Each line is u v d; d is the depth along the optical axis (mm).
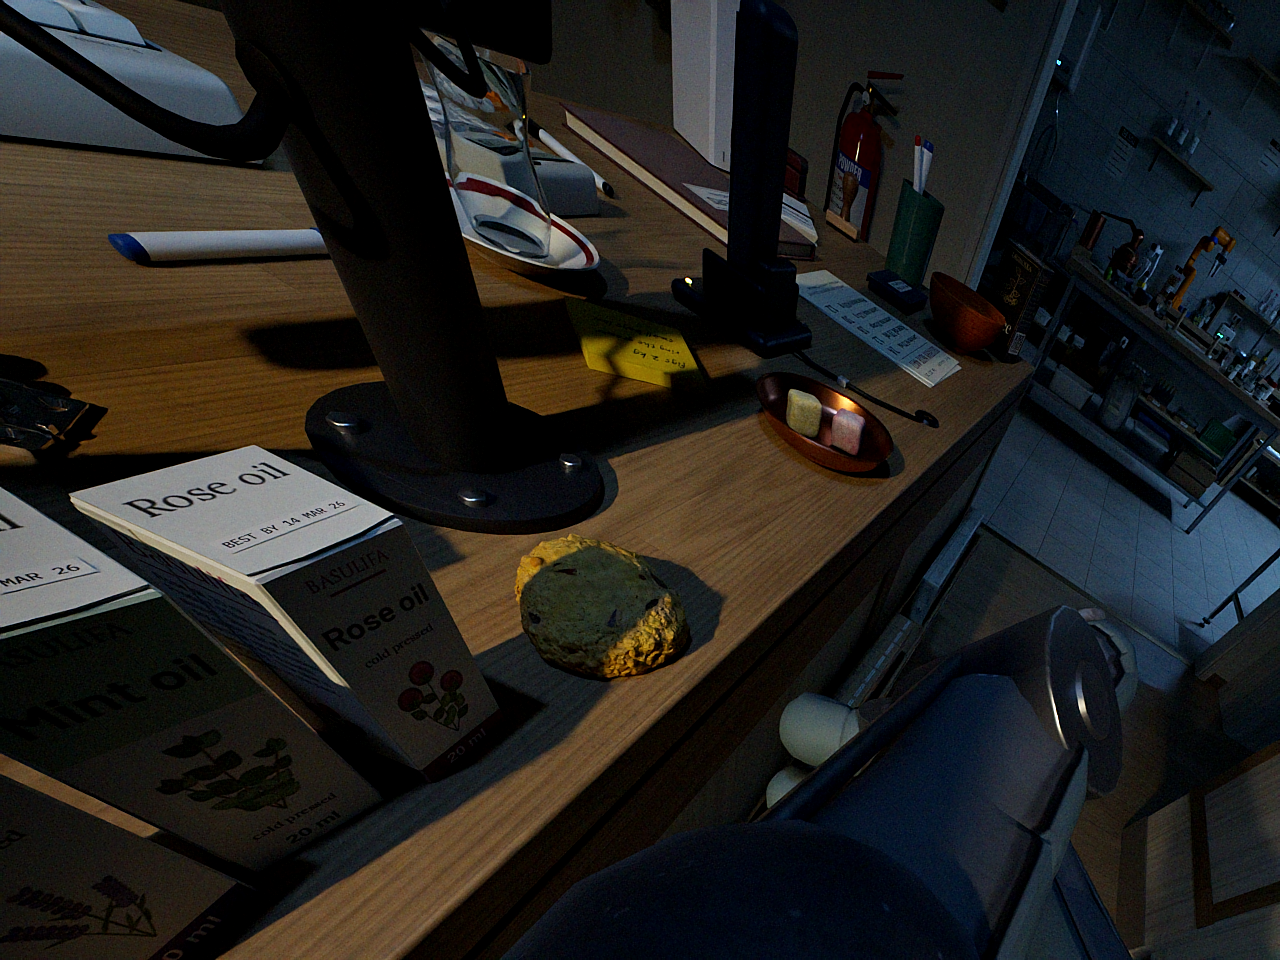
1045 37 1391
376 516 115
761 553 294
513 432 230
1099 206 4817
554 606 190
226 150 130
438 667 145
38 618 81
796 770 117
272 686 134
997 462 3070
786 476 348
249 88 318
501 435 223
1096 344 3722
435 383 197
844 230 753
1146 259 3249
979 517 983
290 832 137
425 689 145
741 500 312
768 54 320
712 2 556
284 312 238
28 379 176
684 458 310
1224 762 2299
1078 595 2569
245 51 131
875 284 662
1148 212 4748
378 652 127
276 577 100
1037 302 722
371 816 153
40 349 183
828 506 350
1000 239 5193
